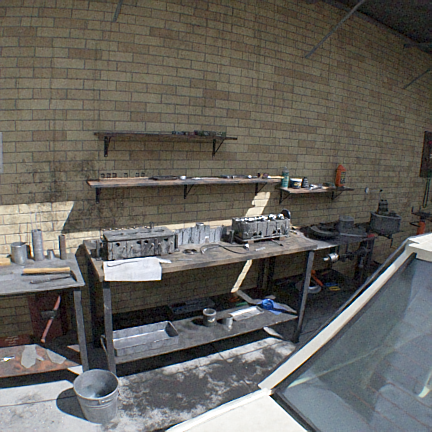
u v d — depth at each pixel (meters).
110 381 1.970
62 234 2.310
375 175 3.782
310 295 3.012
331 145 3.322
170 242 2.178
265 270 3.293
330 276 3.417
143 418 1.900
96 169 2.319
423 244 0.944
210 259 2.168
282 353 2.642
